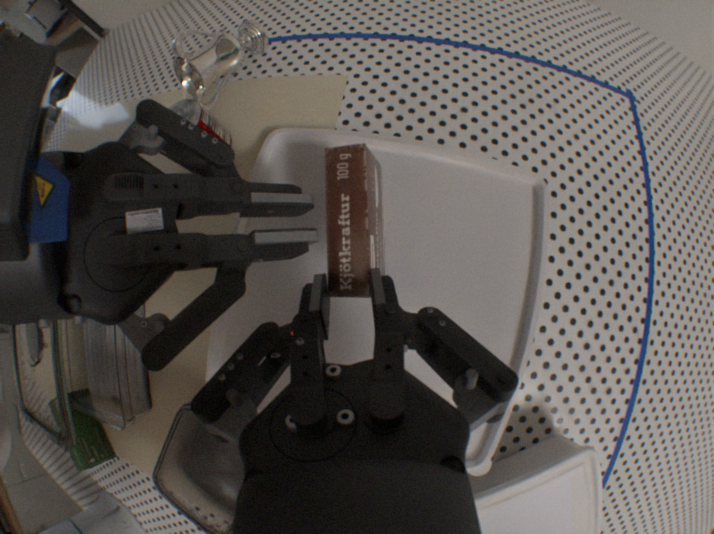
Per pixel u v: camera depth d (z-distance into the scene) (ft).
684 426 0.766
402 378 0.346
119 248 0.317
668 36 0.877
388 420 0.293
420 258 0.888
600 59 1.028
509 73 1.099
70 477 1.278
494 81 1.105
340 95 1.197
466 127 1.103
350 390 0.361
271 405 0.350
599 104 1.015
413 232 0.899
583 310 0.959
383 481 0.190
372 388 0.329
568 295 0.976
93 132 1.496
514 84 1.090
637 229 0.941
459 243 0.876
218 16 1.429
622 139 0.983
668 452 0.768
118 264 0.314
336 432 0.312
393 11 1.225
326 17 1.280
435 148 0.878
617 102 0.998
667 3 0.644
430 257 0.884
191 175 0.393
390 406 0.306
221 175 0.453
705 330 0.806
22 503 1.786
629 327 0.911
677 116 0.919
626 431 0.851
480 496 0.730
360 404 0.342
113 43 1.672
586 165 1.007
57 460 1.315
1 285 0.188
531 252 0.839
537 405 0.950
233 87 1.300
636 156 0.964
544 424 0.934
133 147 0.374
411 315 0.488
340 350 0.894
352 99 1.191
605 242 0.967
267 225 0.970
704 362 0.785
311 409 0.311
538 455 0.825
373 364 0.369
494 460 0.949
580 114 1.029
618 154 0.983
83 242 0.305
